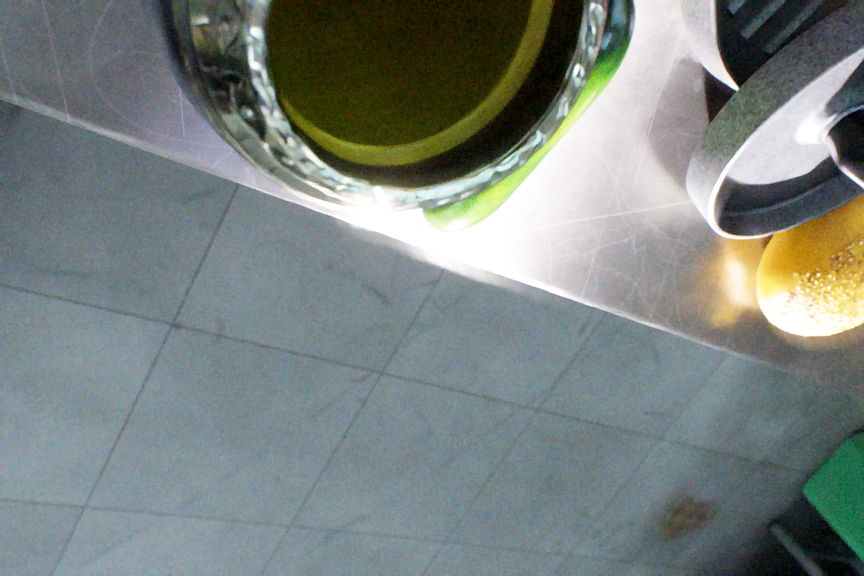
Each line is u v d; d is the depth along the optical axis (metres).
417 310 1.459
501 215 0.324
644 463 1.983
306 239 1.295
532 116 0.160
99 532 1.483
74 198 1.129
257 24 0.127
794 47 0.275
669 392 1.860
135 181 1.146
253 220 1.243
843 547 2.485
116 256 1.198
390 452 1.641
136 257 1.210
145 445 1.410
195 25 0.136
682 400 1.895
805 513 2.416
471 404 1.648
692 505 2.169
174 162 1.150
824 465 2.279
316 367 1.449
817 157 0.346
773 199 0.364
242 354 1.376
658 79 0.315
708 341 0.416
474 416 1.671
